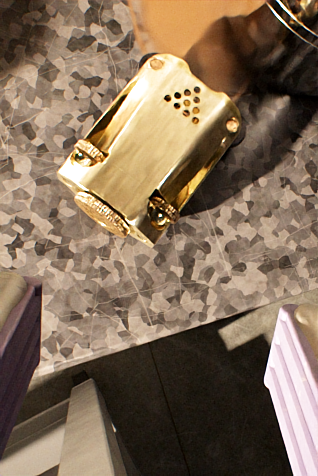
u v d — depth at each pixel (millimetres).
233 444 1153
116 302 225
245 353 1163
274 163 240
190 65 233
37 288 93
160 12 231
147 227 209
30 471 860
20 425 876
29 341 91
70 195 222
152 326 228
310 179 244
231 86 237
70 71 224
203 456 1139
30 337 92
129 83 214
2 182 217
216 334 1152
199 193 233
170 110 211
